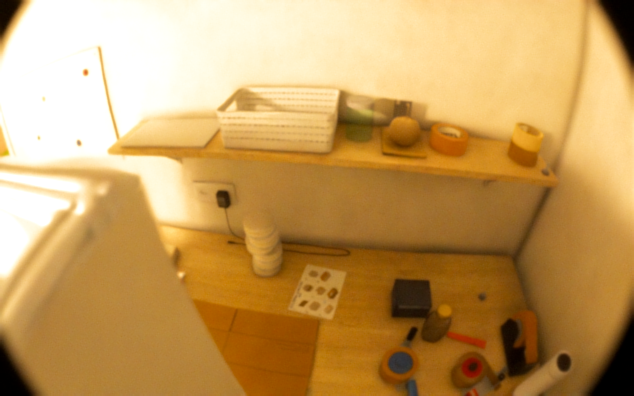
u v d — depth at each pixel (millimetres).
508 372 713
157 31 844
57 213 136
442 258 1160
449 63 790
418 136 787
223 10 793
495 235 1115
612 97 521
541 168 754
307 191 1128
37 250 115
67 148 1182
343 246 1259
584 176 706
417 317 946
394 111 856
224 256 1193
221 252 1210
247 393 743
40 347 76
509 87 785
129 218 145
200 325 235
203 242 1253
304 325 942
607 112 558
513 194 995
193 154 838
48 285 107
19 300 85
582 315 605
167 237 1271
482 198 1029
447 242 1171
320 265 1159
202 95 967
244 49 861
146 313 156
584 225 690
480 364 726
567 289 728
